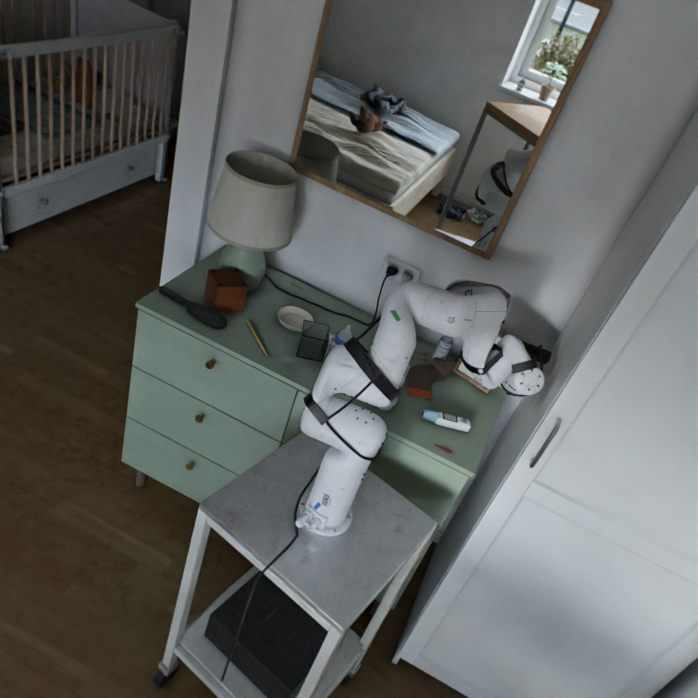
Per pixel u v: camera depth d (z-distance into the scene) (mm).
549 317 1961
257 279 2037
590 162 1719
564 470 1530
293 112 1945
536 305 1958
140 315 1889
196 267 2088
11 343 2743
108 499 2306
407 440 1751
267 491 1532
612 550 1591
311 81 1859
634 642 1705
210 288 1932
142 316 1888
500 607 1823
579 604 1712
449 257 1984
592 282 1823
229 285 1900
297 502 1506
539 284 1923
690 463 1408
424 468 1780
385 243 2038
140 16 3680
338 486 1406
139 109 3621
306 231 2120
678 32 1531
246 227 1853
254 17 1856
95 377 2727
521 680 1934
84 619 1979
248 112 1997
